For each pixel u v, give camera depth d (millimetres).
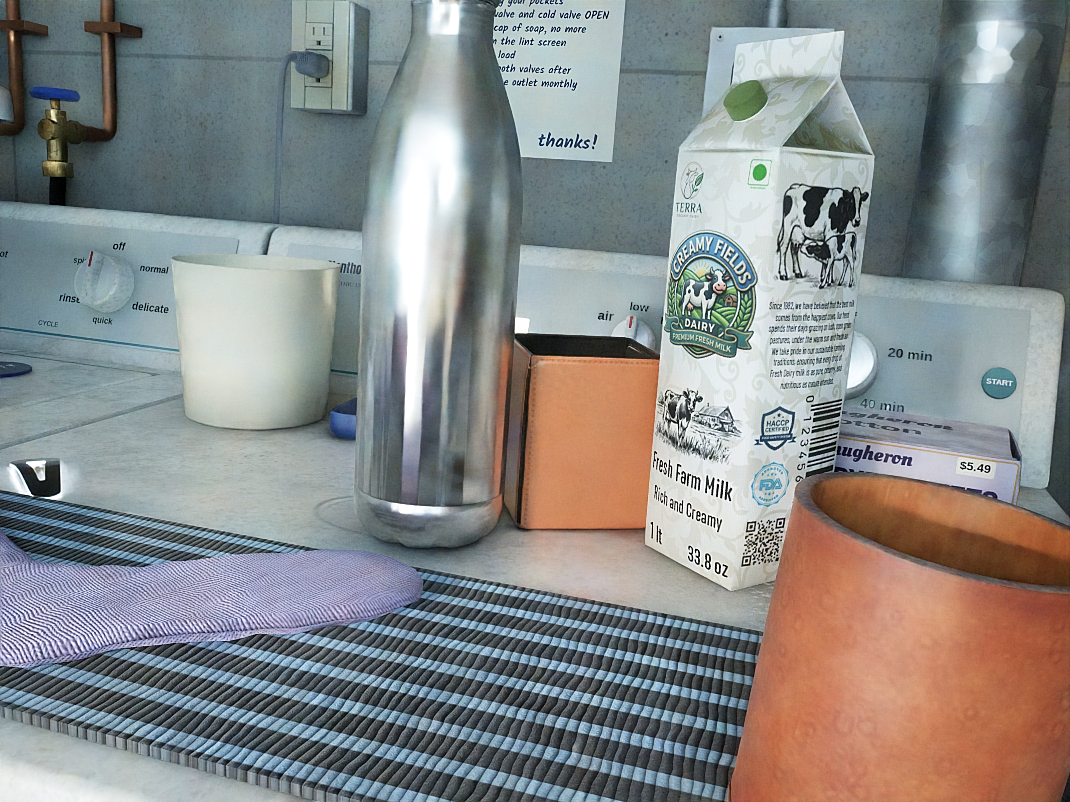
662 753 312
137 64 1153
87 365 872
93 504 518
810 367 446
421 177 435
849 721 236
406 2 1042
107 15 1113
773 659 261
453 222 438
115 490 543
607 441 519
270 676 343
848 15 918
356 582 409
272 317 673
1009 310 706
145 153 1173
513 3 1007
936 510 294
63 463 585
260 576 402
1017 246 831
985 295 715
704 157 449
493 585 437
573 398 510
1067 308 911
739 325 436
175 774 291
